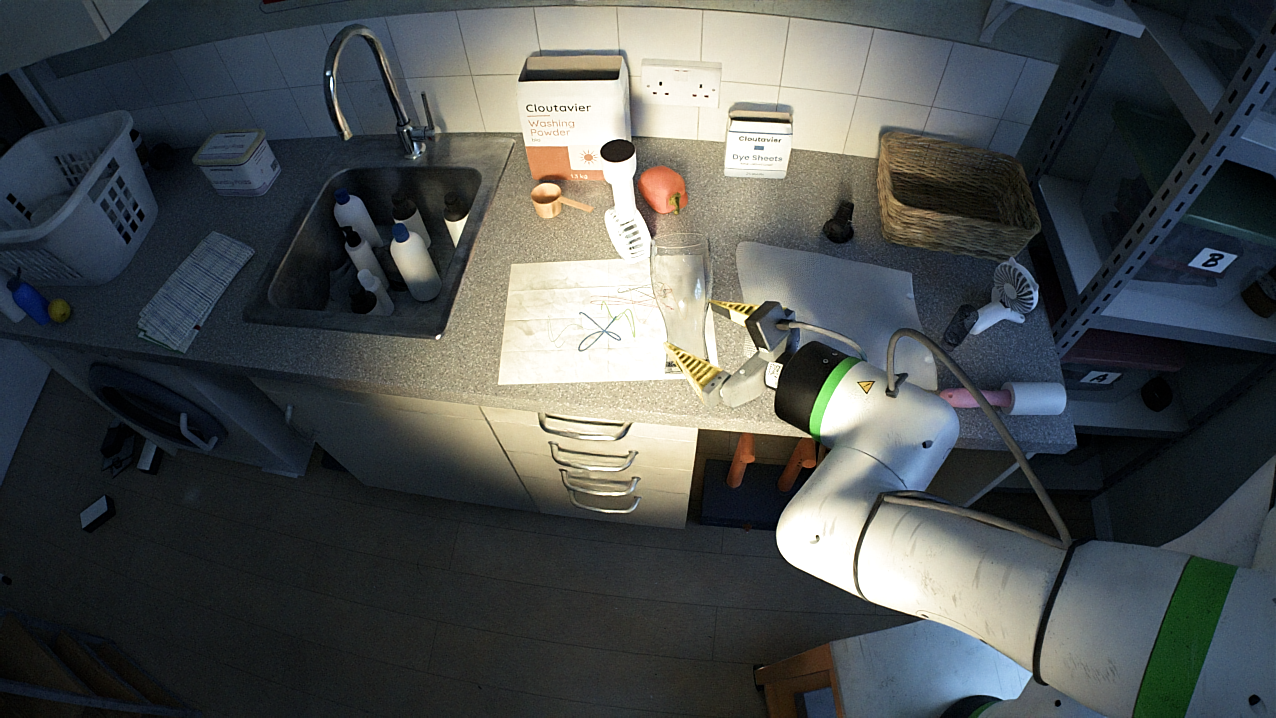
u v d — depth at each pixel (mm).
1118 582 311
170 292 1064
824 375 648
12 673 1004
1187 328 909
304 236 1159
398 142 1267
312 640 1549
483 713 1458
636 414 927
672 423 939
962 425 884
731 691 1479
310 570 1660
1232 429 1104
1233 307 929
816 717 1163
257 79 1159
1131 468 1440
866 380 624
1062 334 996
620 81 992
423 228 1283
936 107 1062
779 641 1543
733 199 1137
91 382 1296
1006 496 1715
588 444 1154
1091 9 619
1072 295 970
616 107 1022
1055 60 916
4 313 1030
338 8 1015
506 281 1051
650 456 1167
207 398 1347
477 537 1719
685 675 1507
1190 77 633
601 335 987
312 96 1201
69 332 1042
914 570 449
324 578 1648
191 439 1381
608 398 930
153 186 1275
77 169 1280
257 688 1464
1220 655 234
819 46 1001
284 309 1038
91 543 1672
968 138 1106
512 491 1472
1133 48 844
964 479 1245
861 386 621
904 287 1016
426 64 1122
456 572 1665
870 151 1184
